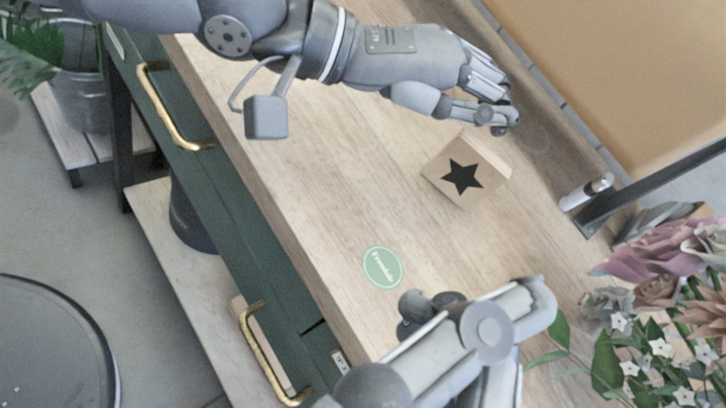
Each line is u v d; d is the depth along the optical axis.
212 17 0.244
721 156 0.572
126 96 0.757
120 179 0.971
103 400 0.696
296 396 0.440
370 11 0.562
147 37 0.471
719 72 0.382
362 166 0.396
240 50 0.264
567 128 0.679
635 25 0.416
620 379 0.351
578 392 0.378
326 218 0.342
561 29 0.467
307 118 0.394
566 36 0.466
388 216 0.378
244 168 0.350
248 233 0.440
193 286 0.969
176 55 0.380
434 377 0.091
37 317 0.710
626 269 0.352
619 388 0.330
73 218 1.054
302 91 0.410
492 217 0.454
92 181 1.125
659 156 0.437
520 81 0.686
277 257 0.403
